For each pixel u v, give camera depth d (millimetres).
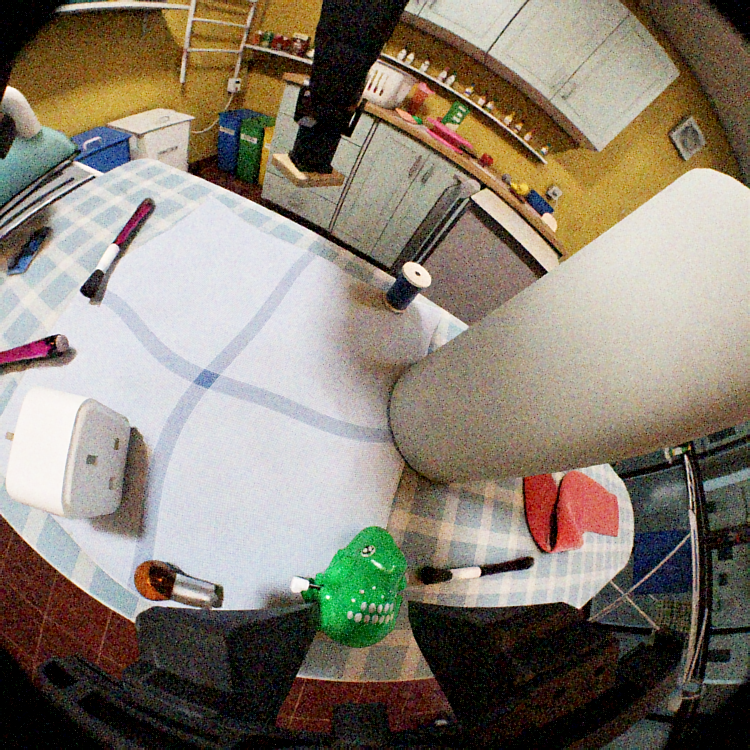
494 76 861
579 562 216
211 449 126
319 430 165
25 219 84
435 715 490
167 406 122
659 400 56
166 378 128
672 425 56
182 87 702
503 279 804
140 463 100
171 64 522
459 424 130
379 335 228
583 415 79
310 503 140
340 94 167
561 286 90
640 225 60
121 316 123
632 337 61
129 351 119
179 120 686
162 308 143
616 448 76
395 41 806
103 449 72
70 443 51
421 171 1050
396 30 744
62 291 99
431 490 182
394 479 170
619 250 67
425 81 992
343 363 197
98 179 140
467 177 1012
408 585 137
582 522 243
